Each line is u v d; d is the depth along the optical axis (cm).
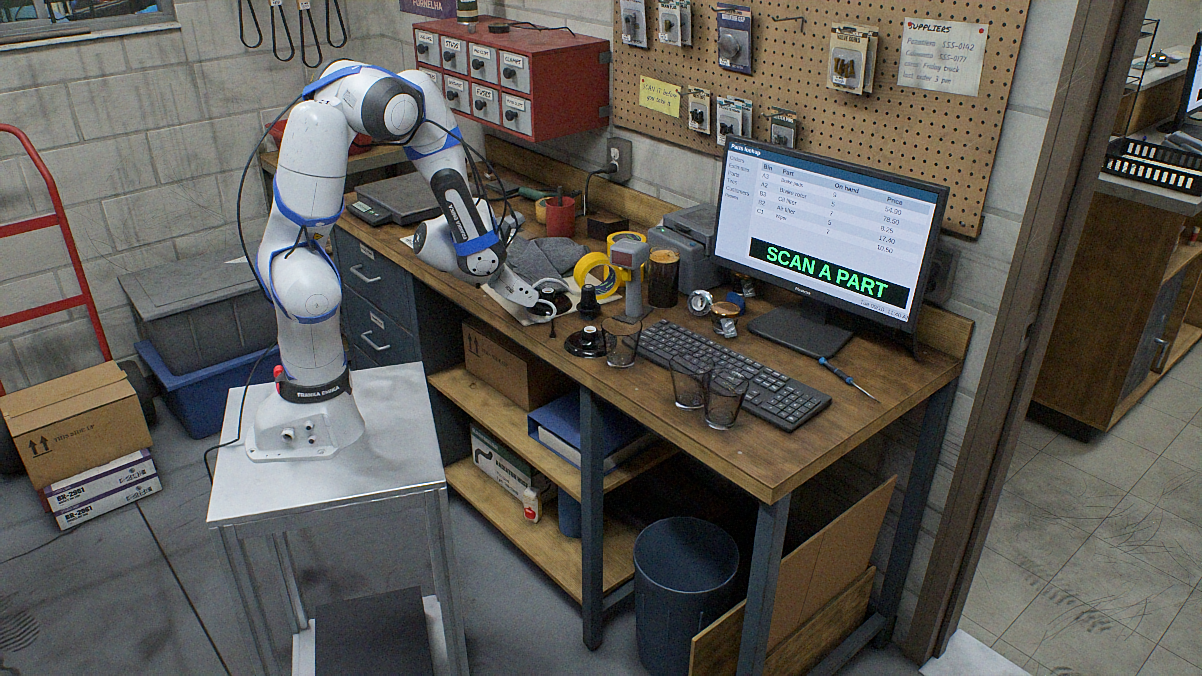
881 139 172.4
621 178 238.5
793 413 155.0
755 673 166.3
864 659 216.3
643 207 237.4
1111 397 282.3
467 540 255.4
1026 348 169.0
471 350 240.6
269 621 227.3
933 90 160.2
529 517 239.6
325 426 152.5
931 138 163.8
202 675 211.5
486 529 259.6
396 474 149.5
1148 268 259.9
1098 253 270.4
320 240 145.1
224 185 310.7
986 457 179.5
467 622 227.6
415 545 253.4
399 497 147.3
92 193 281.7
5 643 219.0
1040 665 213.7
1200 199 247.1
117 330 304.9
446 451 261.4
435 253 170.4
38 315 259.0
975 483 183.4
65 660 214.7
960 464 184.9
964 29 151.5
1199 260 294.1
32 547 250.9
